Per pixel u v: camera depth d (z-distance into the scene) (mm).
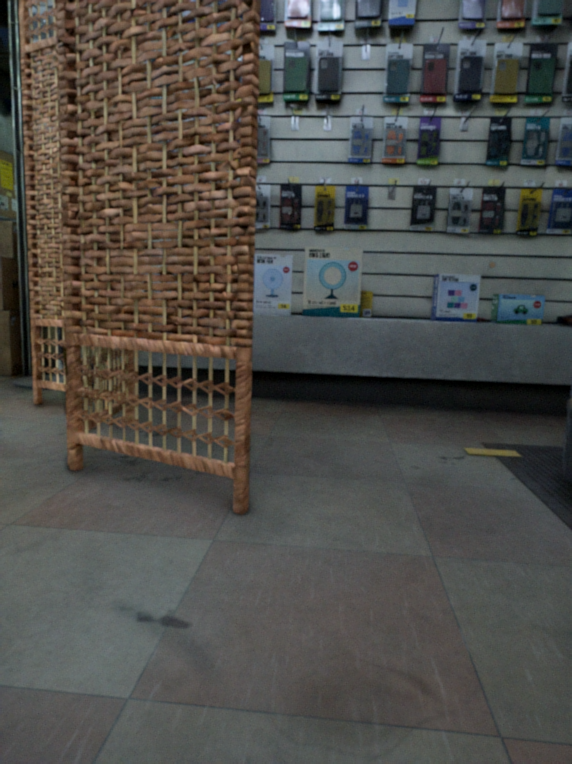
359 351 1806
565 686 475
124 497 890
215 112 785
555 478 1064
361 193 1999
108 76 873
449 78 1942
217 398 1843
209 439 857
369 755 394
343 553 716
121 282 912
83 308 962
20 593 592
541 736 417
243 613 569
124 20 847
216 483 976
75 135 939
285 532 776
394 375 1807
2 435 1257
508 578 664
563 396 1794
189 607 577
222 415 1567
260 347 1836
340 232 2057
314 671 483
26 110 1505
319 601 597
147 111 839
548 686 474
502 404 1817
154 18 816
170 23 803
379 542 753
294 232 2073
